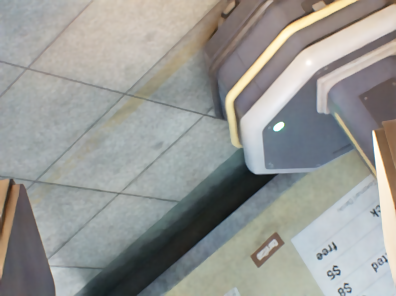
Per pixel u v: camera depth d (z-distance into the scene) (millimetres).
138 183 2736
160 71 2364
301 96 2171
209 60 2298
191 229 3072
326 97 2181
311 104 2221
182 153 2719
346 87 2142
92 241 2877
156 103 2464
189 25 2274
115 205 2773
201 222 3056
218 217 3026
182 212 2999
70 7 2035
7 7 1949
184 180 2846
